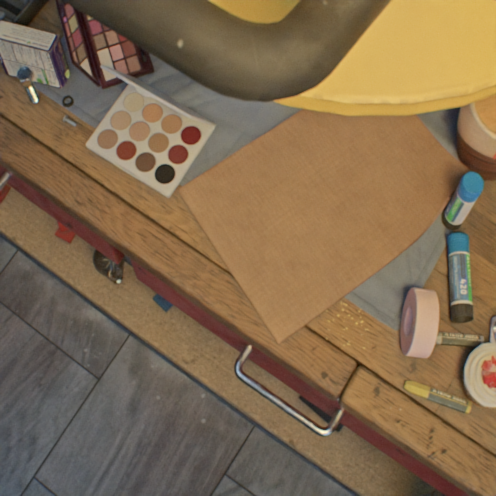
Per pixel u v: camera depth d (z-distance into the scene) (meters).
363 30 0.236
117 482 1.614
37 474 1.617
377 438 0.943
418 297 0.794
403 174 0.904
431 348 0.790
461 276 0.845
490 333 0.842
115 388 1.684
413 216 0.883
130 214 0.898
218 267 0.878
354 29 0.230
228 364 1.484
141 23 0.219
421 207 0.882
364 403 0.822
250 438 1.647
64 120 0.936
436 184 0.885
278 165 0.913
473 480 0.793
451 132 0.936
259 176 0.907
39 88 0.957
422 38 0.296
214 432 1.652
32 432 1.649
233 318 0.856
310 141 0.924
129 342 1.720
